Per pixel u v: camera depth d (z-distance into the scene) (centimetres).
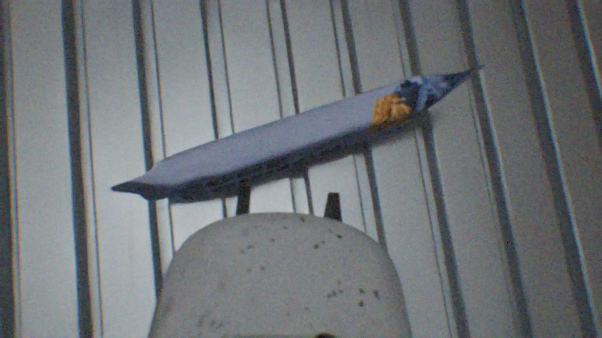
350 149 23.7
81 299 21.2
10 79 23.6
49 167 21.9
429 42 25.2
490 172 25.4
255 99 23.6
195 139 22.9
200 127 23.0
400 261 23.0
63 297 21.0
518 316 24.4
